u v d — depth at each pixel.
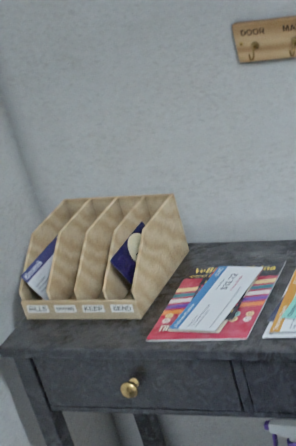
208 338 1.975
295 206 2.207
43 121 2.292
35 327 2.156
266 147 2.155
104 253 2.211
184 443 2.678
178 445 2.689
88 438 2.606
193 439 2.661
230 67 2.087
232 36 2.051
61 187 2.371
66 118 2.270
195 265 2.217
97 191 2.346
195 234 2.325
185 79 2.131
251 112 2.124
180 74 2.129
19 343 2.118
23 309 2.362
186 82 2.134
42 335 2.124
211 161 2.213
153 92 2.170
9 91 2.279
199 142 2.198
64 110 2.261
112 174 2.309
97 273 2.186
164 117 2.193
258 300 2.048
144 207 2.234
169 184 2.276
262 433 2.577
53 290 2.154
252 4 2.005
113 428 2.713
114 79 2.183
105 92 2.206
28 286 2.185
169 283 2.186
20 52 2.219
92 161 2.308
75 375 2.117
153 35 2.102
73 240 2.220
